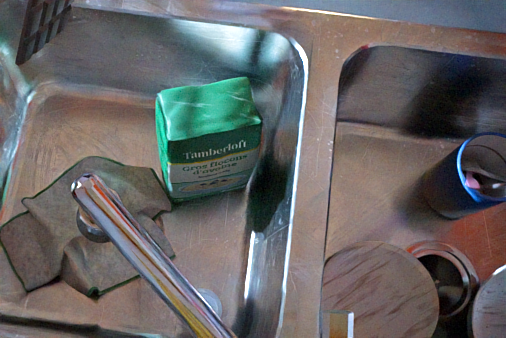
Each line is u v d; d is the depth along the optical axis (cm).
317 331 46.8
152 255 32.6
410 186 67.6
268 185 64.6
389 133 69.2
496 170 63.3
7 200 68.3
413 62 56.1
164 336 63.4
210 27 56.0
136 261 32.5
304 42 54.1
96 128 70.8
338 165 68.6
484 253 65.2
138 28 58.2
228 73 63.8
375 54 55.6
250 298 63.1
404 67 57.1
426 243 65.7
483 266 64.8
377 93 62.7
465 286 64.7
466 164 62.7
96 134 70.6
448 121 66.0
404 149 68.9
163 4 55.7
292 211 49.7
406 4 55.2
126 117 71.1
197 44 59.2
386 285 63.7
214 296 57.7
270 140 67.9
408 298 63.0
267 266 56.9
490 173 60.6
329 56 53.6
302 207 49.6
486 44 53.5
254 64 61.0
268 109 67.1
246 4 55.2
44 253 65.2
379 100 64.0
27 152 70.2
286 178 54.4
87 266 65.4
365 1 55.4
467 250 65.4
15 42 62.9
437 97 61.5
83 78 70.4
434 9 55.0
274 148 64.6
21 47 35.4
